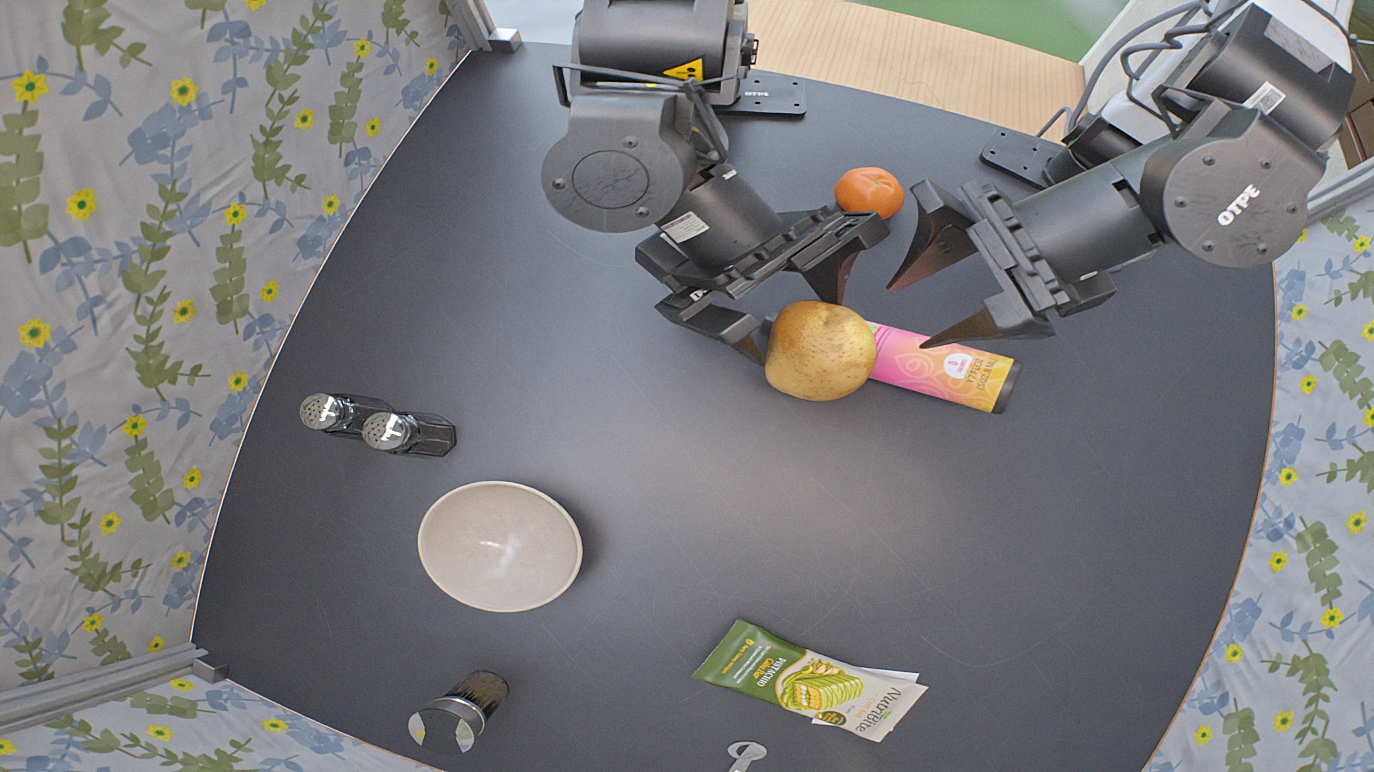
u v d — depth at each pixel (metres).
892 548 0.491
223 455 0.512
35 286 0.268
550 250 0.567
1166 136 0.209
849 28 1.507
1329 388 0.415
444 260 0.570
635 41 0.248
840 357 0.371
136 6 0.235
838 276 0.369
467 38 0.611
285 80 0.407
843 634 0.475
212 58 0.323
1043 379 0.519
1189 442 0.496
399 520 0.513
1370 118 0.436
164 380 0.414
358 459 0.527
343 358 0.551
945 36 1.496
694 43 0.246
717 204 0.303
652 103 0.217
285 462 0.529
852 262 0.362
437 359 0.546
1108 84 1.282
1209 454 0.491
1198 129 0.172
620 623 0.485
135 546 0.407
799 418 0.521
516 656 0.480
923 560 0.487
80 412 0.332
